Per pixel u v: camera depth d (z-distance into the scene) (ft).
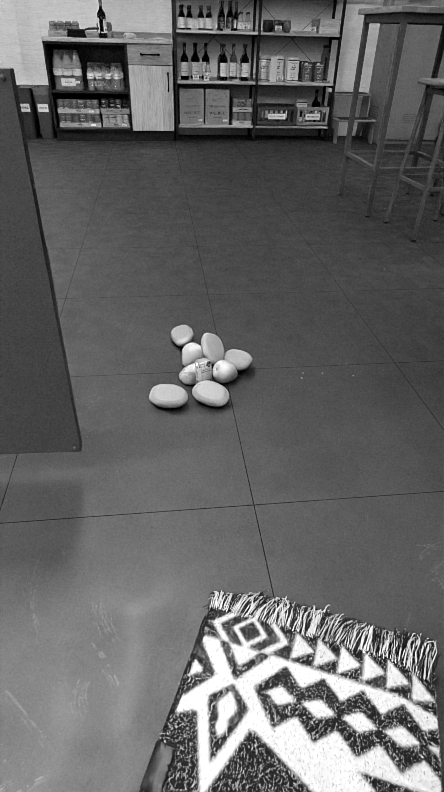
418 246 9.039
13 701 2.817
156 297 7.075
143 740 2.678
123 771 2.565
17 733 2.691
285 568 3.557
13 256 3.092
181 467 4.350
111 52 16.279
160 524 3.845
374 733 2.511
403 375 5.607
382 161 14.992
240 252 8.584
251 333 6.301
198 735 2.489
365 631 2.962
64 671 2.955
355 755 2.425
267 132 18.202
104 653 3.045
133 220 9.863
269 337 6.229
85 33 15.248
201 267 8.004
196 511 3.957
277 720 2.548
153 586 3.418
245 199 11.276
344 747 2.453
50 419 3.836
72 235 9.076
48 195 11.159
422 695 2.668
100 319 6.506
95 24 15.842
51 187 11.712
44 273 3.170
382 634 2.958
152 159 14.455
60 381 3.645
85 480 4.198
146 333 6.237
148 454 4.472
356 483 4.244
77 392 5.201
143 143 16.408
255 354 5.895
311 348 6.037
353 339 6.239
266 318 6.638
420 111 8.837
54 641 3.097
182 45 16.414
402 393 5.325
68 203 10.696
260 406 5.082
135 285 7.387
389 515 3.971
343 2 15.377
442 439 4.734
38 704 2.808
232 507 3.999
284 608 3.062
